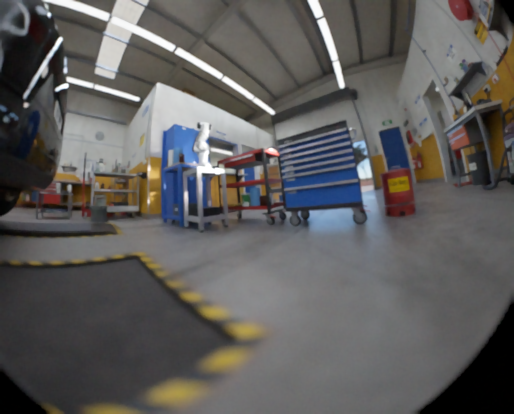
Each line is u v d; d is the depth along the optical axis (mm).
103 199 2503
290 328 267
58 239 833
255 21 3496
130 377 117
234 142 4812
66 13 1799
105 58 3562
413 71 2089
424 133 2435
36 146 513
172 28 3344
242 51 4499
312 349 187
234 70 5276
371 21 2808
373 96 4409
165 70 4711
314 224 1381
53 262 471
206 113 4142
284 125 6891
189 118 3671
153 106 3029
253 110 8034
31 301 182
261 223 1800
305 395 85
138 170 3223
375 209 1442
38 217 1548
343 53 4412
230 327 295
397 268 356
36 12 247
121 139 5351
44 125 556
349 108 4981
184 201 1830
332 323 246
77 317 231
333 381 96
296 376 131
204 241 1182
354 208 1081
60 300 266
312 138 1355
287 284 482
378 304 245
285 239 1060
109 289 433
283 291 441
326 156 1253
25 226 781
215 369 166
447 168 1722
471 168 780
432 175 2330
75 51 2879
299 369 145
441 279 181
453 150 1096
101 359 134
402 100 3231
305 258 683
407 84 2601
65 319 200
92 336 189
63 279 392
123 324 273
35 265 377
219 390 117
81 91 4246
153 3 2546
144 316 329
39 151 556
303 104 6114
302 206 1385
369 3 2286
